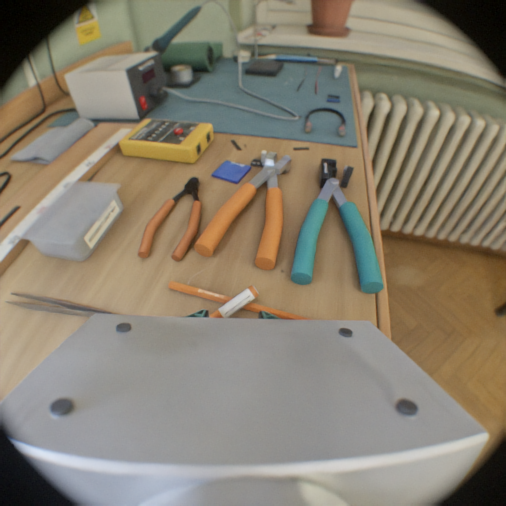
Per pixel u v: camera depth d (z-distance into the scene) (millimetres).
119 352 90
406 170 1040
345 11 691
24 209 296
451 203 1095
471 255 1382
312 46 756
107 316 116
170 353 93
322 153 390
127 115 458
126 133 412
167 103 519
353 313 223
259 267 251
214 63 675
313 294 235
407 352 1051
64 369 77
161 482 50
